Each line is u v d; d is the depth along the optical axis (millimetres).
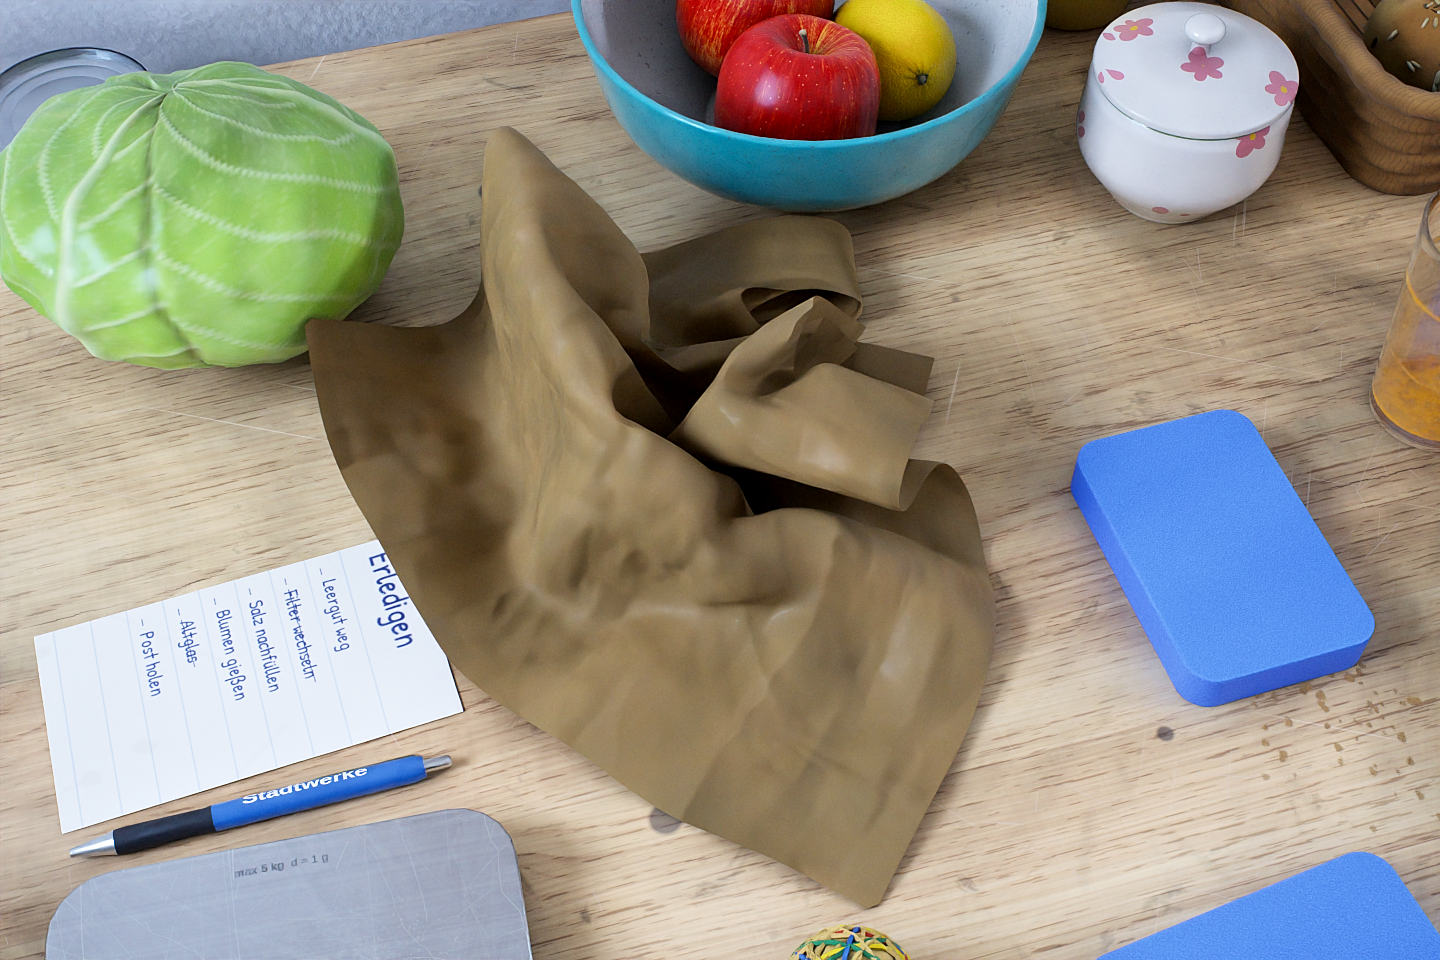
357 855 619
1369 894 611
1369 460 751
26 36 887
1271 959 597
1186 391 775
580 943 622
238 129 707
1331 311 803
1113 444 732
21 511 738
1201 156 779
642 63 868
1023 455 753
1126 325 798
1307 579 691
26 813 654
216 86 725
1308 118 874
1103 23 920
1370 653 693
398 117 886
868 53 795
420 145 873
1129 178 801
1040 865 639
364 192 731
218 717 677
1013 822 650
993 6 857
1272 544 701
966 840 645
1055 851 643
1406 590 711
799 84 774
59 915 606
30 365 787
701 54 850
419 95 896
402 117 886
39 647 697
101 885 613
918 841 645
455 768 664
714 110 813
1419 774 661
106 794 657
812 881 636
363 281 735
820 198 782
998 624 702
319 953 597
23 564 722
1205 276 817
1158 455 728
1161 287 813
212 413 770
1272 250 827
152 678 688
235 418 768
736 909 630
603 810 653
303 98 741
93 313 693
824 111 778
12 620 705
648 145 796
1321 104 857
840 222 839
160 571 719
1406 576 715
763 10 822
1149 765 664
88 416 769
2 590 714
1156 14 810
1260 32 804
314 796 648
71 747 670
